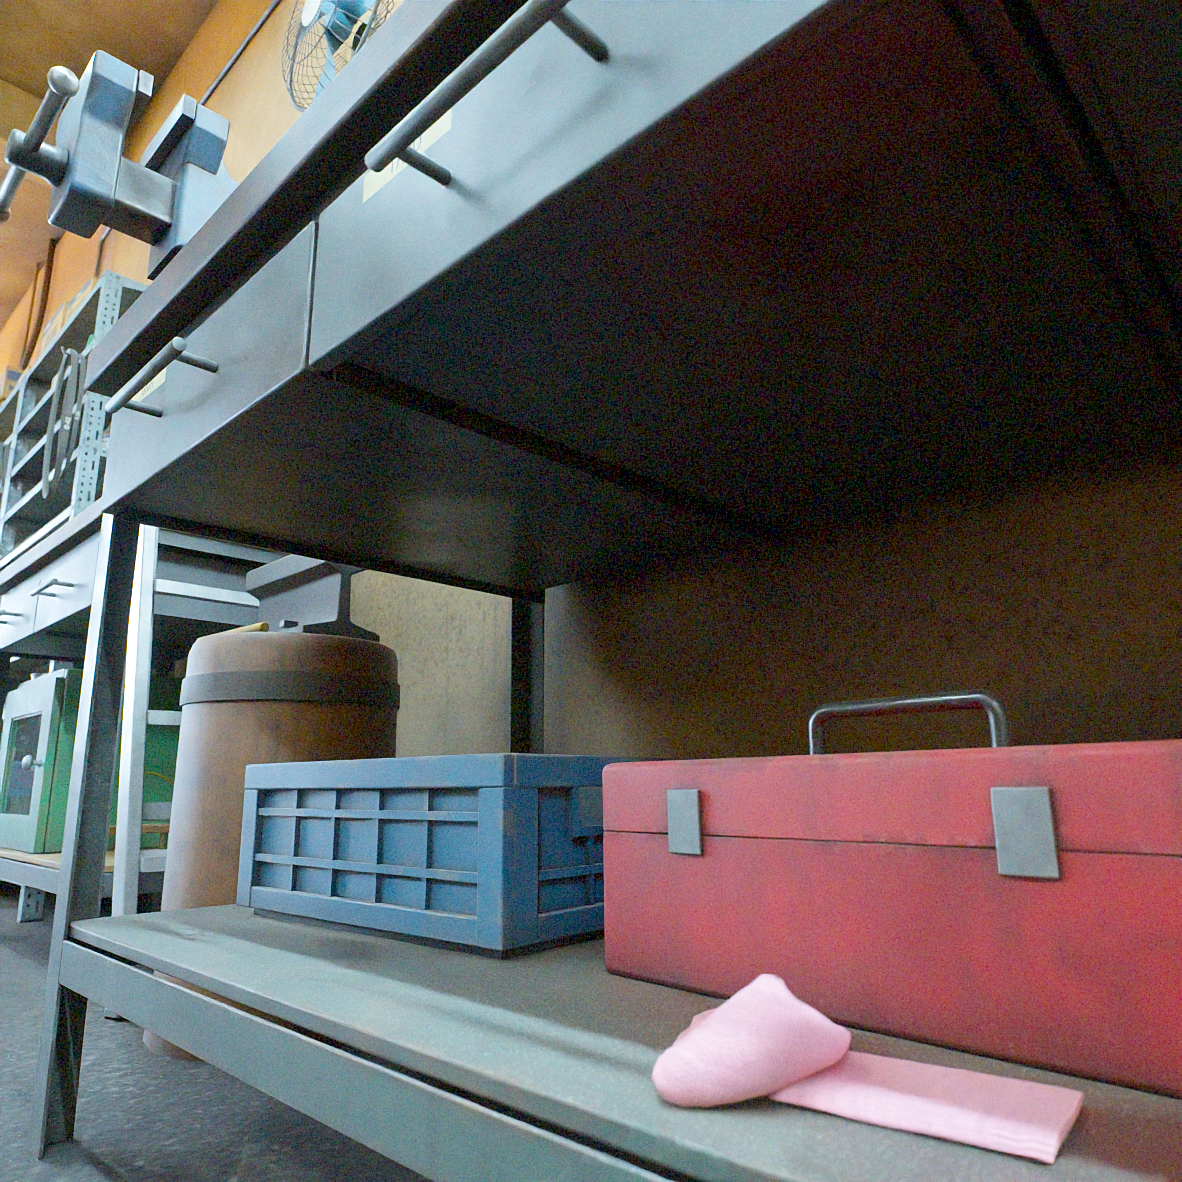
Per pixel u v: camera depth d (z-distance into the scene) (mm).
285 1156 799
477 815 688
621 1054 423
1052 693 881
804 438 754
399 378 636
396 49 553
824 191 439
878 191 439
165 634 1950
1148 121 393
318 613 1320
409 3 550
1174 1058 351
